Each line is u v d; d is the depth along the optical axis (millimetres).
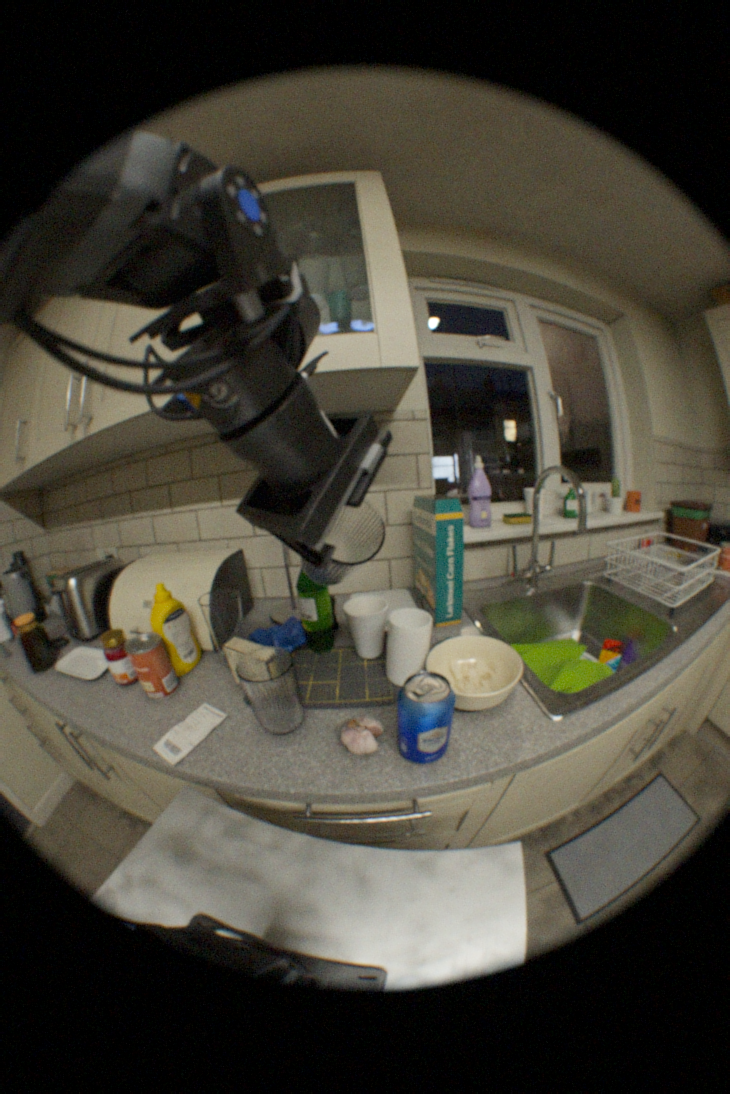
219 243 51
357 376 461
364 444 180
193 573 583
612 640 506
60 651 384
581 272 621
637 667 285
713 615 270
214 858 111
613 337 806
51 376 372
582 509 479
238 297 70
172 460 740
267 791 218
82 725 214
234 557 674
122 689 340
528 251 616
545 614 677
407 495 782
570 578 717
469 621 594
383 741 298
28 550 624
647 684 240
